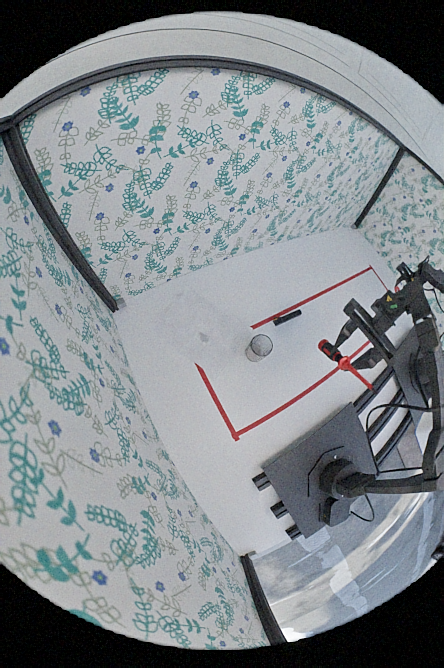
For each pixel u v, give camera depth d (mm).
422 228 552
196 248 648
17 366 132
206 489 482
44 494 81
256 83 175
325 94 177
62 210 286
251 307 713
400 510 811
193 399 586
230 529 425
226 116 258
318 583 532
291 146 380
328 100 210
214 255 730
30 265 201
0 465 54
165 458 470
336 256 860
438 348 169
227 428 560
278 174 476
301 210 687
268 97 217
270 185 511
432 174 296
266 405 592
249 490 486
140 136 239
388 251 851
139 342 640
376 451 526
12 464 68
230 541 403
